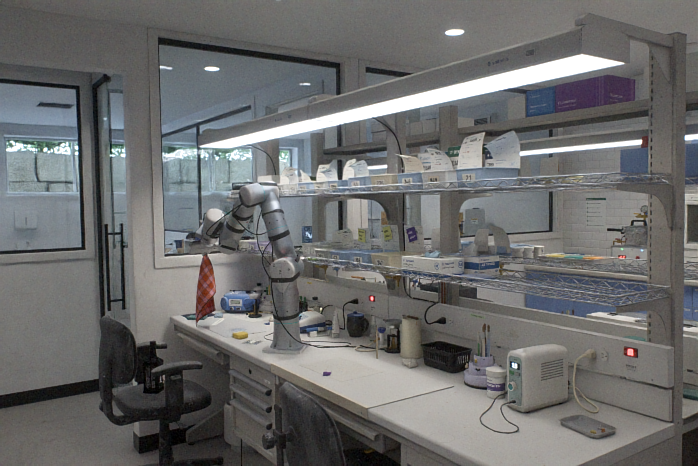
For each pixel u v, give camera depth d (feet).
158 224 12.220
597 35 5.154
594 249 18.845
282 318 9.180
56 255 15.630
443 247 10.472
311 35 12.806
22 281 15.239
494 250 10.374
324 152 13.975
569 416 6.148
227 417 12.102
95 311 16.253
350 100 7.874
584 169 19.026
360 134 15.000
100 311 16.297
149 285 12.194
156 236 12.205
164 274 12.360
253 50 13.469
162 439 10.451
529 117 9.102
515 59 5.613
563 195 19.704
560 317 8.749
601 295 5.618
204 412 12.942
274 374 8.639
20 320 15.241
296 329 9.285
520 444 5.592
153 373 9.450
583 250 19.171
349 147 13.117
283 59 13.925
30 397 15.406
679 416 6.148
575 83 8.450
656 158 6.123
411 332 8.659
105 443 12.731
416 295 11.404
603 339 6.573
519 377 6.378
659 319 6.165
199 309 11.009
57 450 12.404
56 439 12.992
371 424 6.733
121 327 9.522
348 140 14.801
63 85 15.726
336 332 10.109
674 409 6.087
